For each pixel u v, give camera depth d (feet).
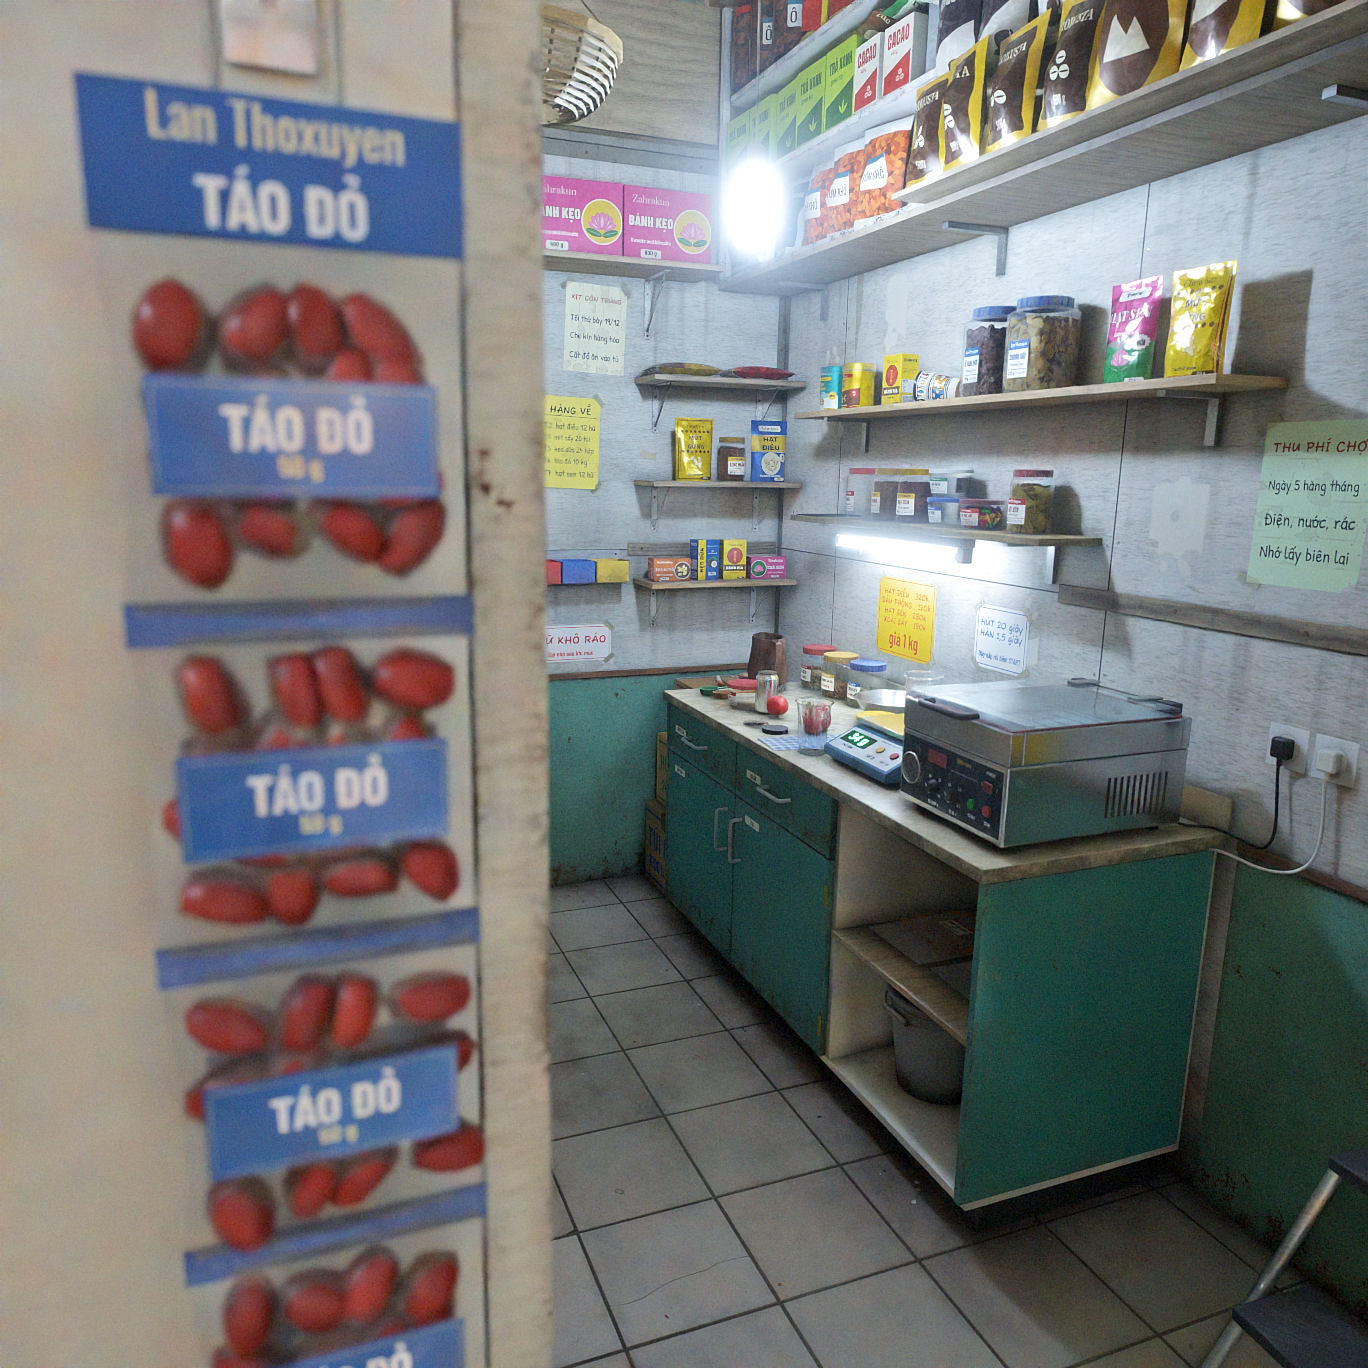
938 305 9.424
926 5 8.200
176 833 1.054
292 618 1.075
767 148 10.435
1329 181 5.972
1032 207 7.844
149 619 1.027
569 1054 8.870
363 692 1.101
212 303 1.128
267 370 1.005
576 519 11.673
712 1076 8.582
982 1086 6.496
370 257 1.175
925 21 8.138
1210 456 6.829
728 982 10.164
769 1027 9.353
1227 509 6.733
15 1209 1.239
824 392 10.526
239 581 1.192
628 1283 6.385
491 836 1.361
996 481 8.827
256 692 1.223
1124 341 7.003
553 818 12.270
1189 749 7.127
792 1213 7.011
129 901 1.217
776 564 12.180
